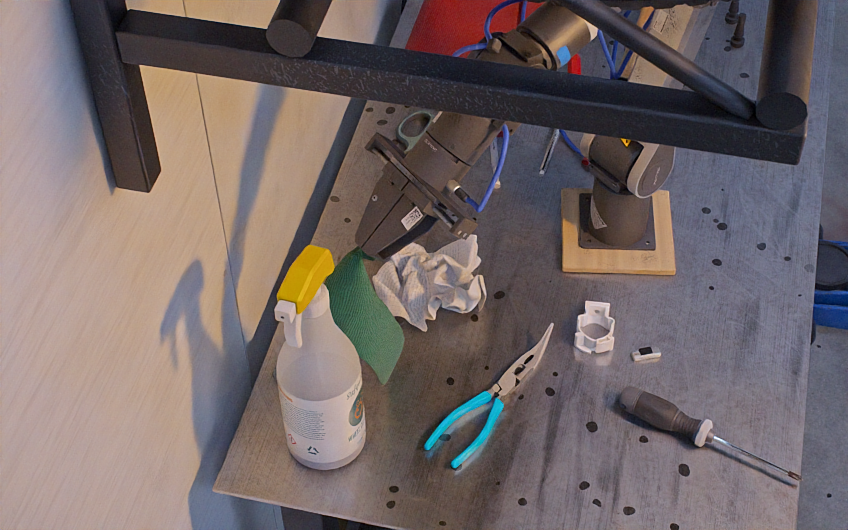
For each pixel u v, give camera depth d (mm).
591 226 1680
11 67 947
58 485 1147
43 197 1029
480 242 1698
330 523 1610
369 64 987
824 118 1836
